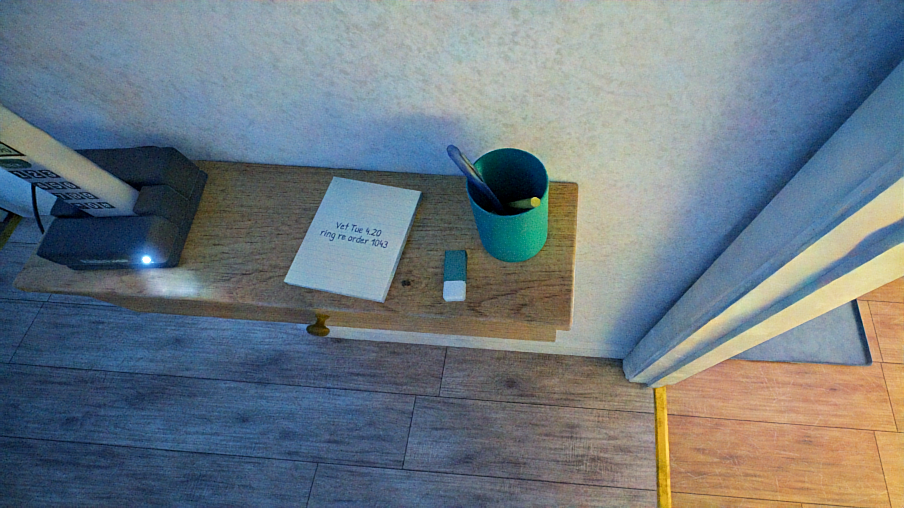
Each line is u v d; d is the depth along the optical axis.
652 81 0.338
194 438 1.174
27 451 1.161
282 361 1.260
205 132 0.440
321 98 0.382
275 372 1.247
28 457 1.155
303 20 0.310
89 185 0.375
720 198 0.481
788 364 1.254
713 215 0.516
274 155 0.468
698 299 0.648
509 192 0.436
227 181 0.473
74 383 1.234
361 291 0.411
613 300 0.831
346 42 0.325
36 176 0.355
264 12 0.307
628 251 0.625
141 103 0.406
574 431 1.180
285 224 0.450
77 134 0.460
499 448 1.163
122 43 0.342
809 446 1.164
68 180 0.362
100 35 0.336
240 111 0.406
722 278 0.563
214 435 1.177
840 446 1.164
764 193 0.466
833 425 1.186
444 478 1.133
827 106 0.348
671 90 0.344
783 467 1.143
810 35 0.292
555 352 1.248
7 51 0.359
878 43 0.293
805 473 1.137
